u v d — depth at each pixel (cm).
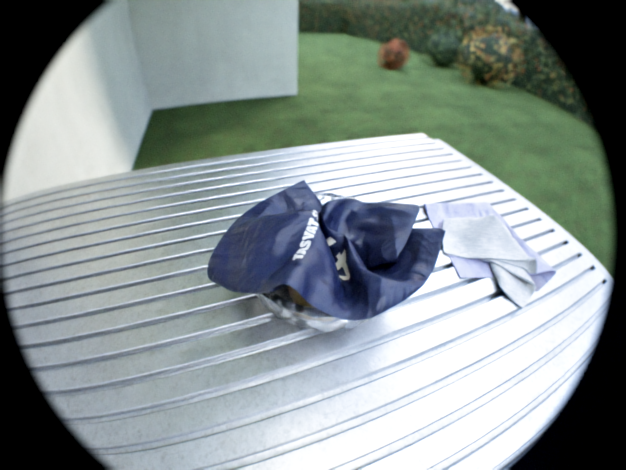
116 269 41.3
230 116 293.6
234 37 287.7
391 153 73.3
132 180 60.1
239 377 30.2
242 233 34.6
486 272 42.5
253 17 279.6
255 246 31.9
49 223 48.4
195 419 26.5
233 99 334.6
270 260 30.5
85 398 26.6
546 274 42.2
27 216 50.5
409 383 30.0
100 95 157.3
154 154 225.1
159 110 311.1
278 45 308.3
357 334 34.6
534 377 29.8
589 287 40.2
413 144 78.5
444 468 24.1
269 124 277.7
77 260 41.9
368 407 28.1
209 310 37.8
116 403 26.8
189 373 30.1
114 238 46.0
